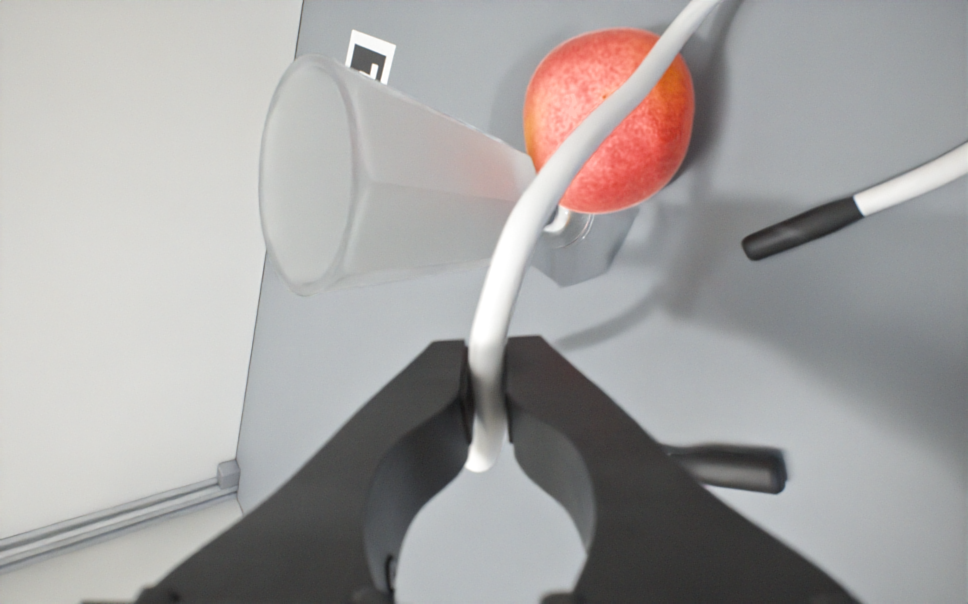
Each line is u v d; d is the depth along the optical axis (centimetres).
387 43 36.7
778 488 17.2
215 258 55.4
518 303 27.8
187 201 50.4
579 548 25.3
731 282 19.1
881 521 15.9
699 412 20.3
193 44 43.9
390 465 8.4
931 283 14.8
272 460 60.8
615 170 16.8
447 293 32.6
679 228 20.5
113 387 55.6
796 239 16.3
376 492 7.9
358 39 39.9
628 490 7.0
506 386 9.8
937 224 14.6
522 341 10.8
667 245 21.0
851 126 16.0
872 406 16.0
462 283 31.4
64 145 41.8
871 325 15.9
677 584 5.7
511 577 29.2
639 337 22.2
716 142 19.3
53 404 52.3
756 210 18.3
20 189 41.4
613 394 23.3
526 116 18.7
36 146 40.7
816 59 16.7
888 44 15.3
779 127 17.6
